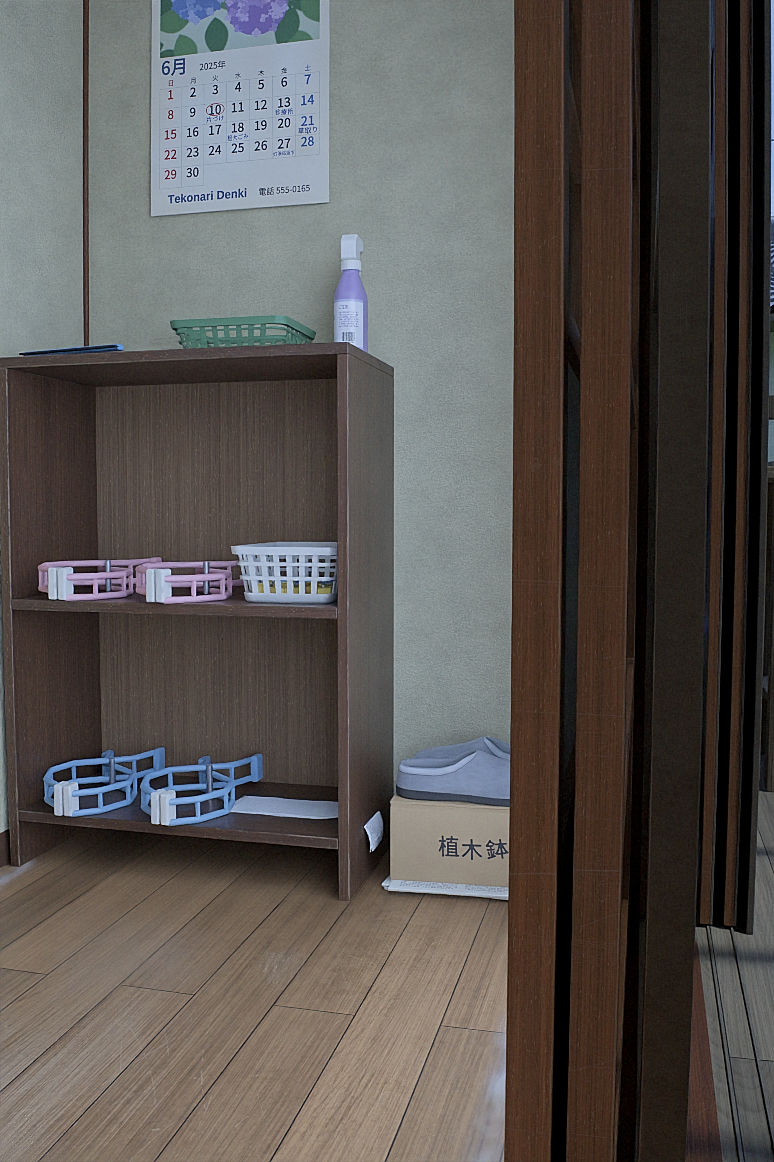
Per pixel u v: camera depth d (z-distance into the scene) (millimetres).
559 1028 749
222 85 1862
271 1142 971
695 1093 1052
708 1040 1160
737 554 1435
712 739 1460
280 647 1892
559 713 558
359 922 1507
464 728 1840
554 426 541
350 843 1588
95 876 1688
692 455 528
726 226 1410
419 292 1808
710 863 1471
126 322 1945
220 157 1870
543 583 548
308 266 1853
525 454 546
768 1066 1101
